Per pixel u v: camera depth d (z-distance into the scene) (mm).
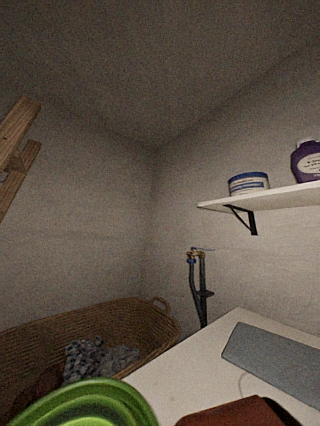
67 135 790
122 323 591
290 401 154
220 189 607
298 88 491
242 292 435
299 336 255
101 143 909
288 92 513
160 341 489
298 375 177
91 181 807
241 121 632
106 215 810
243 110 642
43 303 565
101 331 549
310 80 470
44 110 749
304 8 443
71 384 129
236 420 121
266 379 173
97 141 895
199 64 595
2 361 389
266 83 594
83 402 119
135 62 593
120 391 130
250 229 440
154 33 506
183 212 736
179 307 585
